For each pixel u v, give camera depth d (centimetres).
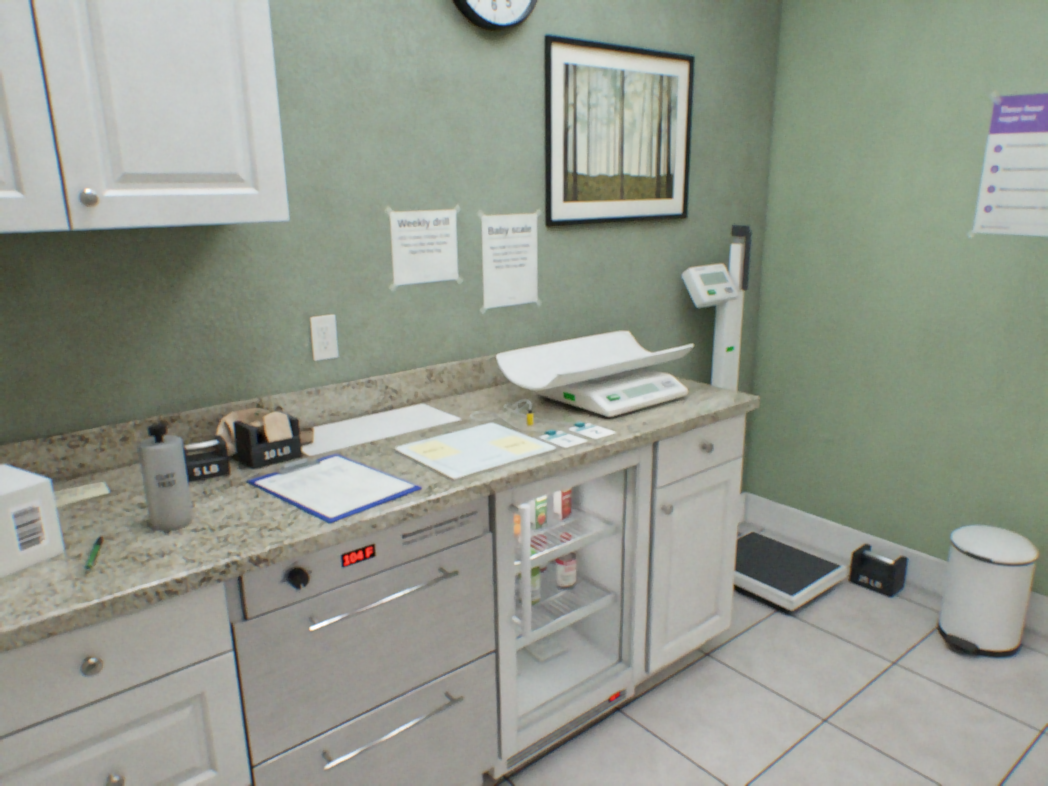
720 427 223.5
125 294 170.6
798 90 298.1
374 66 196.7
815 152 297.5
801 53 294.4
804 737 217.3
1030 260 248.0
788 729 220.6
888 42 269.2
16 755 119.2
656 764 207.8
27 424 163.7
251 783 149.6
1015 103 243.1
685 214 283.7
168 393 180.9
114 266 168.1
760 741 216.0
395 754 169.5
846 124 286.1
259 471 171.7
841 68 283.7
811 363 315.6
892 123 273.3
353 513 148.6
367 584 155.2
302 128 188.1
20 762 119.8
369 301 209.7
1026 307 251.4
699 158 284.9
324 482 163.6
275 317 193.7
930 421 282.4
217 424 187.7
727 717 225.8
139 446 139.0
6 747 118.0
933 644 260.1
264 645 143.1
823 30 286.2
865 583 295.5
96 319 168.0
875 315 291.0
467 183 222.0
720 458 226.9
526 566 176.4
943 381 276.2
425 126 209.5
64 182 131.7
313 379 203.9
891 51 269.0
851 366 302.3
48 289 161.0
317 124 190.3
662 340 293.1
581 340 243.4
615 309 272.8
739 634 267.0
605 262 264.7
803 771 204.8
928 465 286.0
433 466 171.4
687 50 268.9
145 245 171.1
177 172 142.6
